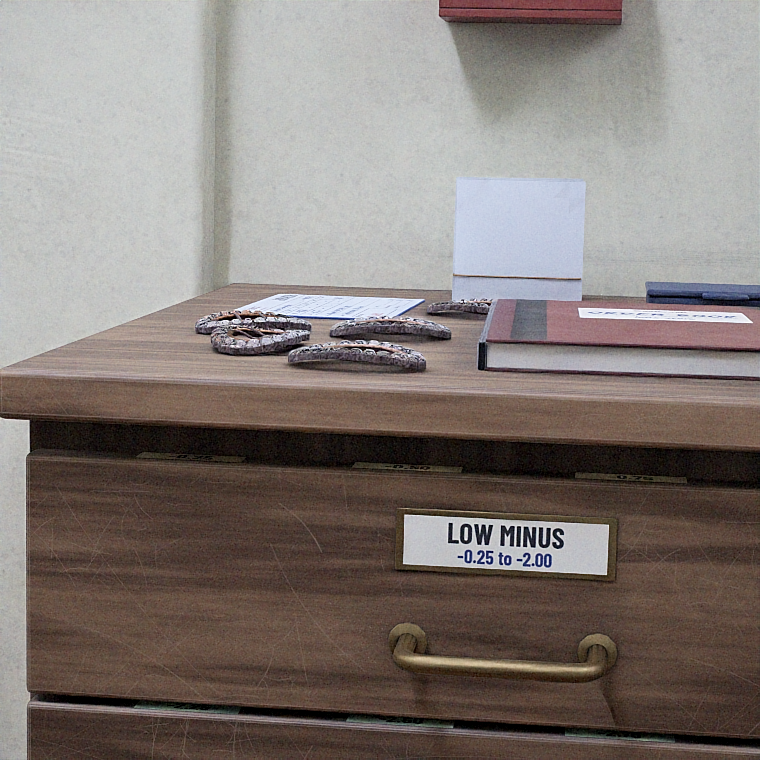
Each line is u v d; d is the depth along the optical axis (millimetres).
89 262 1335
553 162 1326
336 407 822
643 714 836
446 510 834
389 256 1351
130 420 836
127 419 836
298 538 846
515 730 851
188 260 1325
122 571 860
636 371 868
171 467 850
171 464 850
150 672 865
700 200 1317
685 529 822
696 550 823
